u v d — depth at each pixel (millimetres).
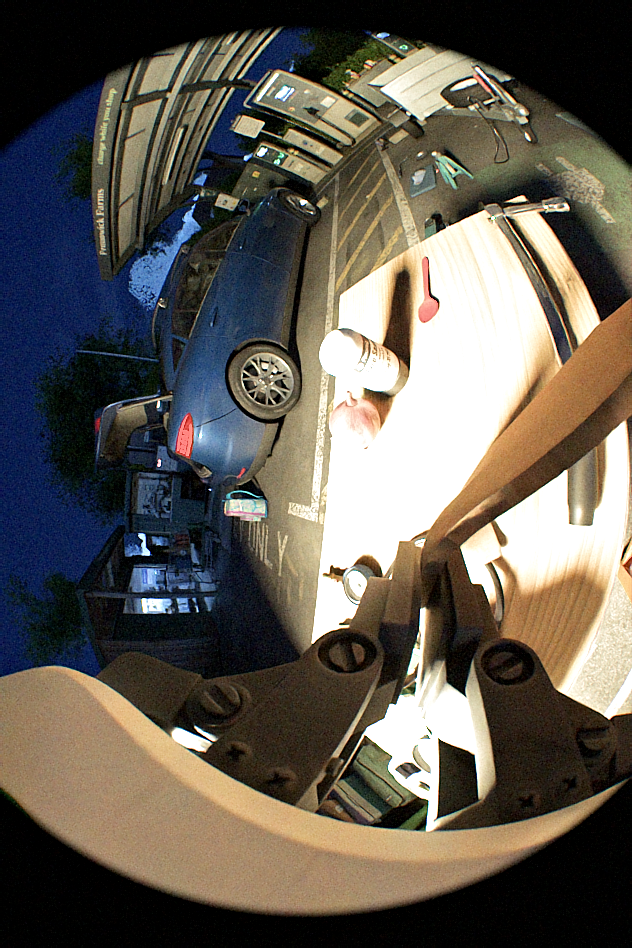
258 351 1939
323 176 2433
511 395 207
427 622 55
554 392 58
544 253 130
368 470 393
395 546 331
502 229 150
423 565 54
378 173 1312
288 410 2110
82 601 2805
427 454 303
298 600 1907
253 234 1819
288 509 2181
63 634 6500
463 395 260
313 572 1773
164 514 5105
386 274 371
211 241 9070
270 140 4712
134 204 1696
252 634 2732
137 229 2424
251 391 1949
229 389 1878
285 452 2331
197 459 1860
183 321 2563
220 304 1748
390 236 1281
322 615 450
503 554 203
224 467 1981
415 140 794
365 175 1490
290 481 2196
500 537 209
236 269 1781
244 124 1273
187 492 5689
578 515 125
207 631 4255
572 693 290
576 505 127
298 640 1845
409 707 243
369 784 622
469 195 669
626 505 94
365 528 386
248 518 2456
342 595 410
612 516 106
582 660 90
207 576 5266
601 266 255
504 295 196
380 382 323
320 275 2115
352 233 1682
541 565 164
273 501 2457
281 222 1969
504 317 202
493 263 197
